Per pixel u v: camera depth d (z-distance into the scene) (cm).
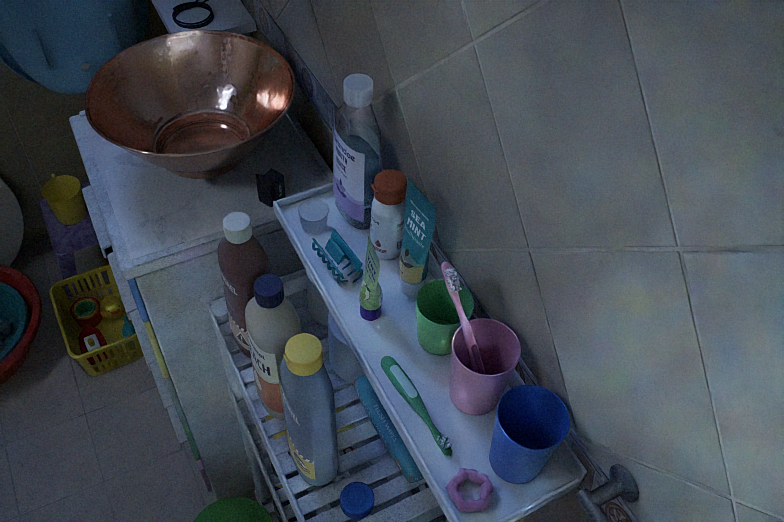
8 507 169.9
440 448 77.6
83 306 204.2
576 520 80.0
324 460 90.9
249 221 91.6
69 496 172.7
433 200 86.5
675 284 52.4
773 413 47.6
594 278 61.6
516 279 74.3
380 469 98.4
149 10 187.9
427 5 71.9
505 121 66.2
